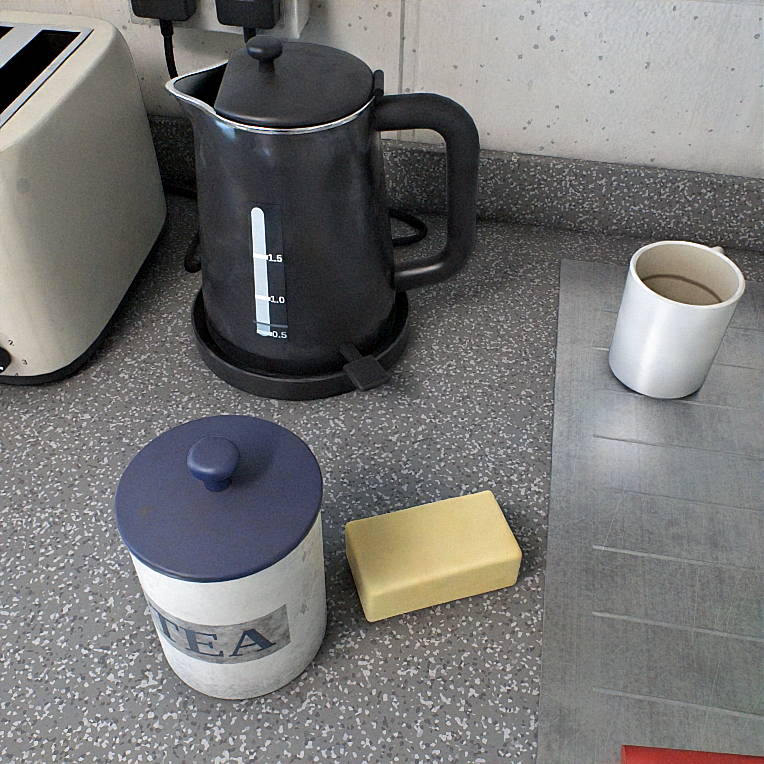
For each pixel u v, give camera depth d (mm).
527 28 716
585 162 782
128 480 427
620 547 560
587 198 799
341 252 591
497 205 821
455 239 643
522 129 780
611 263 788
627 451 621
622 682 493
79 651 502
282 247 576
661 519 577
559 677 495
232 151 544
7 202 554
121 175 685
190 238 803
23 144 556
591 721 476
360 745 466
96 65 638
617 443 626
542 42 722
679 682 494
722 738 471
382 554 513
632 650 508
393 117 571
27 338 620
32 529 563
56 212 593
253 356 643
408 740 469
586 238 816
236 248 588
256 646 444
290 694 486
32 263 587
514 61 737
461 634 515
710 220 792
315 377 643
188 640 439
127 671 494
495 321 725
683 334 608
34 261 587
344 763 459
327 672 496
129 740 466
